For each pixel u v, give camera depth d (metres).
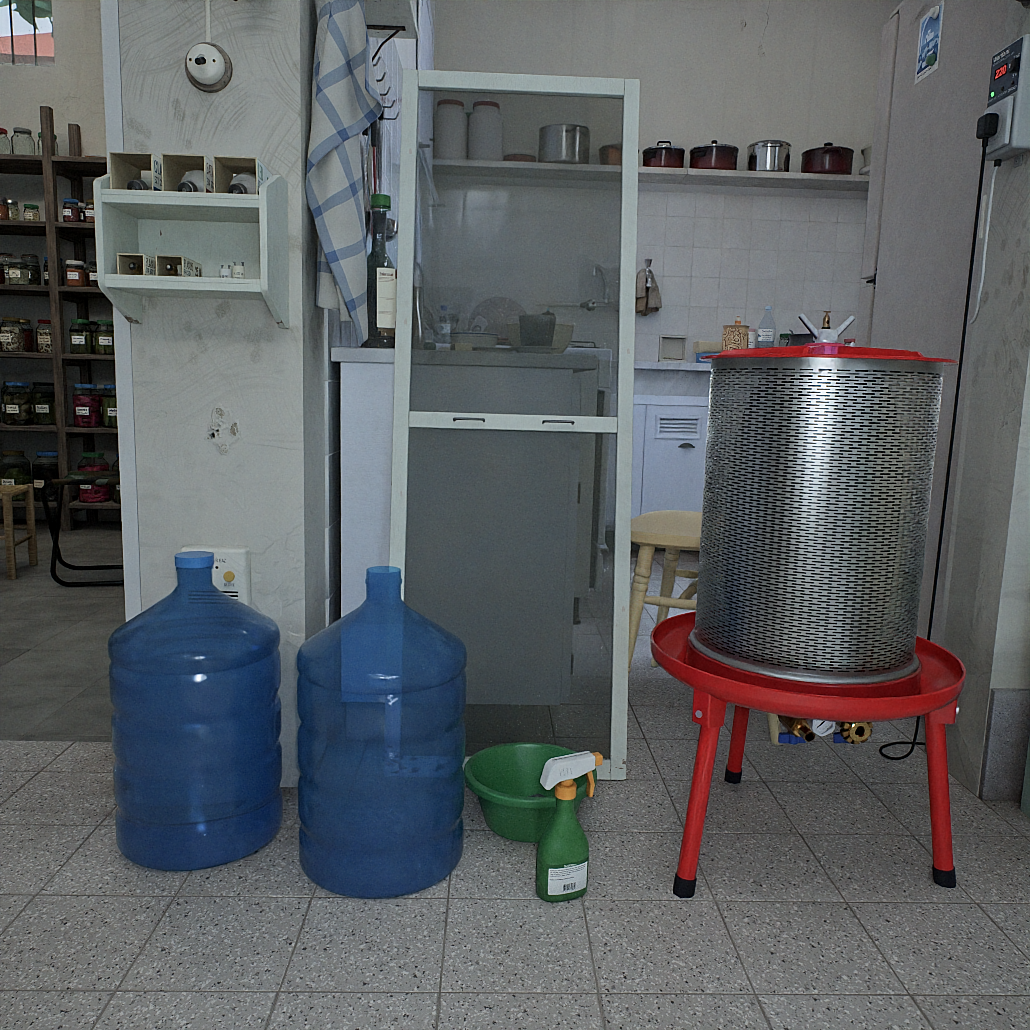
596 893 1.338
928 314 2.102
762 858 1.454
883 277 2.352
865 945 1.231
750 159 4.277
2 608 2.859
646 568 2.036
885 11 4.373
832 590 1.250
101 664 2.332
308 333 1.578
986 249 1.681
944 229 2.037
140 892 1.305
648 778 1.742
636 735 1.959
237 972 1.135
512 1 4.314
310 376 1.604
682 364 3.985
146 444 1.550
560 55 4.360
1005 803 1.680
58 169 4.129
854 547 1.239
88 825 1.498
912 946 1.232
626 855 1.451
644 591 2.044
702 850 1.474
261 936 1.210
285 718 1.637
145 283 1.368
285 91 1.467
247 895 1.306
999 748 1.674
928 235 2.112
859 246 4.544
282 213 1.457
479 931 1.236
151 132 1.470
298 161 1.484
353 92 1.540
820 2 4.357
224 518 1.575
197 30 1.448
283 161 1.484
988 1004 1.118
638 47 4.363
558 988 1.123
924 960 1.202
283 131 1.476
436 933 1.229
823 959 1.197
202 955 1.167
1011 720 1.665
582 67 4.372
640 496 4.095
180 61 1.454
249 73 1.460
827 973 1.168
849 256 4.550
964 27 1.971
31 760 1.740
